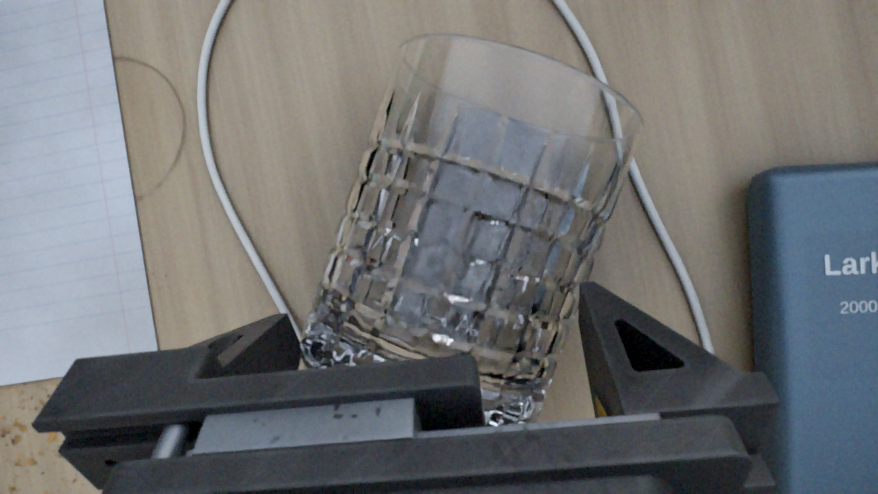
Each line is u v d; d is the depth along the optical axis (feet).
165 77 0.751
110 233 0.756
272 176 0.737
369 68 0.723
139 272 0.753
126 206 0.754
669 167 0.687
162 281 0.754
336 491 0.277
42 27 0.763
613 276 0.695
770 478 0.383
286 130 0.735
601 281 0.697
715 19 0.680
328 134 0.729
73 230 0.762
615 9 0.691
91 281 0.760
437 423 0.334
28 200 0.768
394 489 0.276
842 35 0.665
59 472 0.772
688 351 0.407
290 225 0.735
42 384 0.773
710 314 0.684
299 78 0.732
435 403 0.321
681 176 0.686
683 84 0.684
